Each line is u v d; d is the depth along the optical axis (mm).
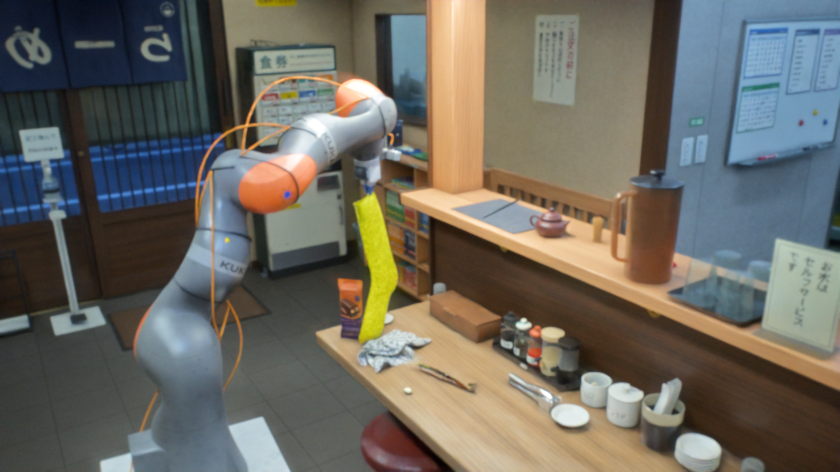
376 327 2040
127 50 4135
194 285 1498
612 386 1661
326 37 4891
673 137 2854
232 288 1539
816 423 1341
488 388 1803
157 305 1527
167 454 1534
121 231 4493
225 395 3383
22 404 3334
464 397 1763
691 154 2941
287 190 1509
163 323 1485
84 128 4200
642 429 1554
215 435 1565
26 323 4061
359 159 1847
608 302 1760
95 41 4020
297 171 1533
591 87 3139
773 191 3400
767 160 3153
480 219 2011
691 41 2754
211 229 1488
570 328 1904
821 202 3699
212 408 1528
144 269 4642
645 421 1537
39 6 3823
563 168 3395
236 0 4481
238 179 1499
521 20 3450
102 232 4420
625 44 2930
